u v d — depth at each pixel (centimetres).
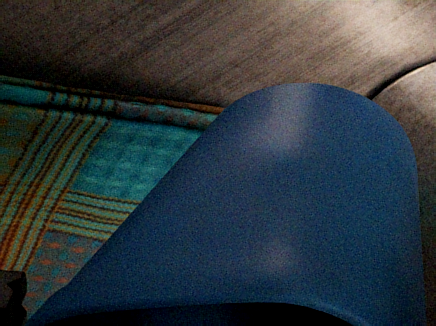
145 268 15.8
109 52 34.2
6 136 33.6
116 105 34.1
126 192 37.0
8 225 37.0
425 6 36.4
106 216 37.5
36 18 32.6
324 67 37.1
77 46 33.7
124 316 19.7
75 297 15.4
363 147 19.8
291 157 18.7
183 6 33.7
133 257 16.3
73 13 32.8
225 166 19.0
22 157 34.5
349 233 16.3
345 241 16.0
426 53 38.0
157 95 36.0
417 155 34.8
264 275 14.6
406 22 36.7
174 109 35.1
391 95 37.2
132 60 34.7
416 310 17.3
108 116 34.2
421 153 34.7
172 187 18.8
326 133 19.9
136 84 35.4
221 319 22.4
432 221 33.4
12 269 38.2
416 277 18.3
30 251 37.9
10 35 32.7
